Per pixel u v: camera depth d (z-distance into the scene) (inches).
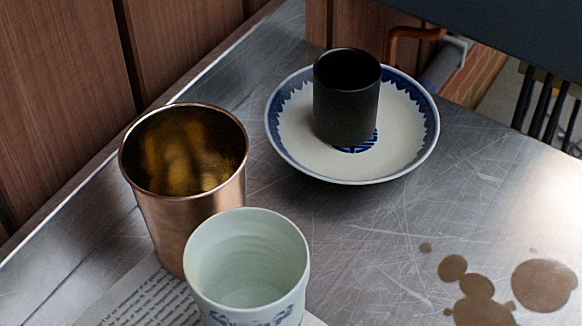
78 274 20.91
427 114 23.93
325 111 22.67
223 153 20.34
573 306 19.81
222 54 23.51
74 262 20.84
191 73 22.86
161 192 21.09
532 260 20.99
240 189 18.69
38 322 19.71
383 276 20.81
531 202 22.56
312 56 27.59
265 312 15.80
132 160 19.08
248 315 15.76
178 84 22.52
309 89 25.28
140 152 19.45
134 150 19.12
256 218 17.82
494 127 24.90
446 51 48.59
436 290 20.43
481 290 20.34
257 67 25.83
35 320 19.76
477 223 22.04
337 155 23.59
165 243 19.23
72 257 20.65
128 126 21.29
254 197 22.91
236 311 15.65
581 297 20.01
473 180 23.25
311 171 22.45
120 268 21.08
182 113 19.58
